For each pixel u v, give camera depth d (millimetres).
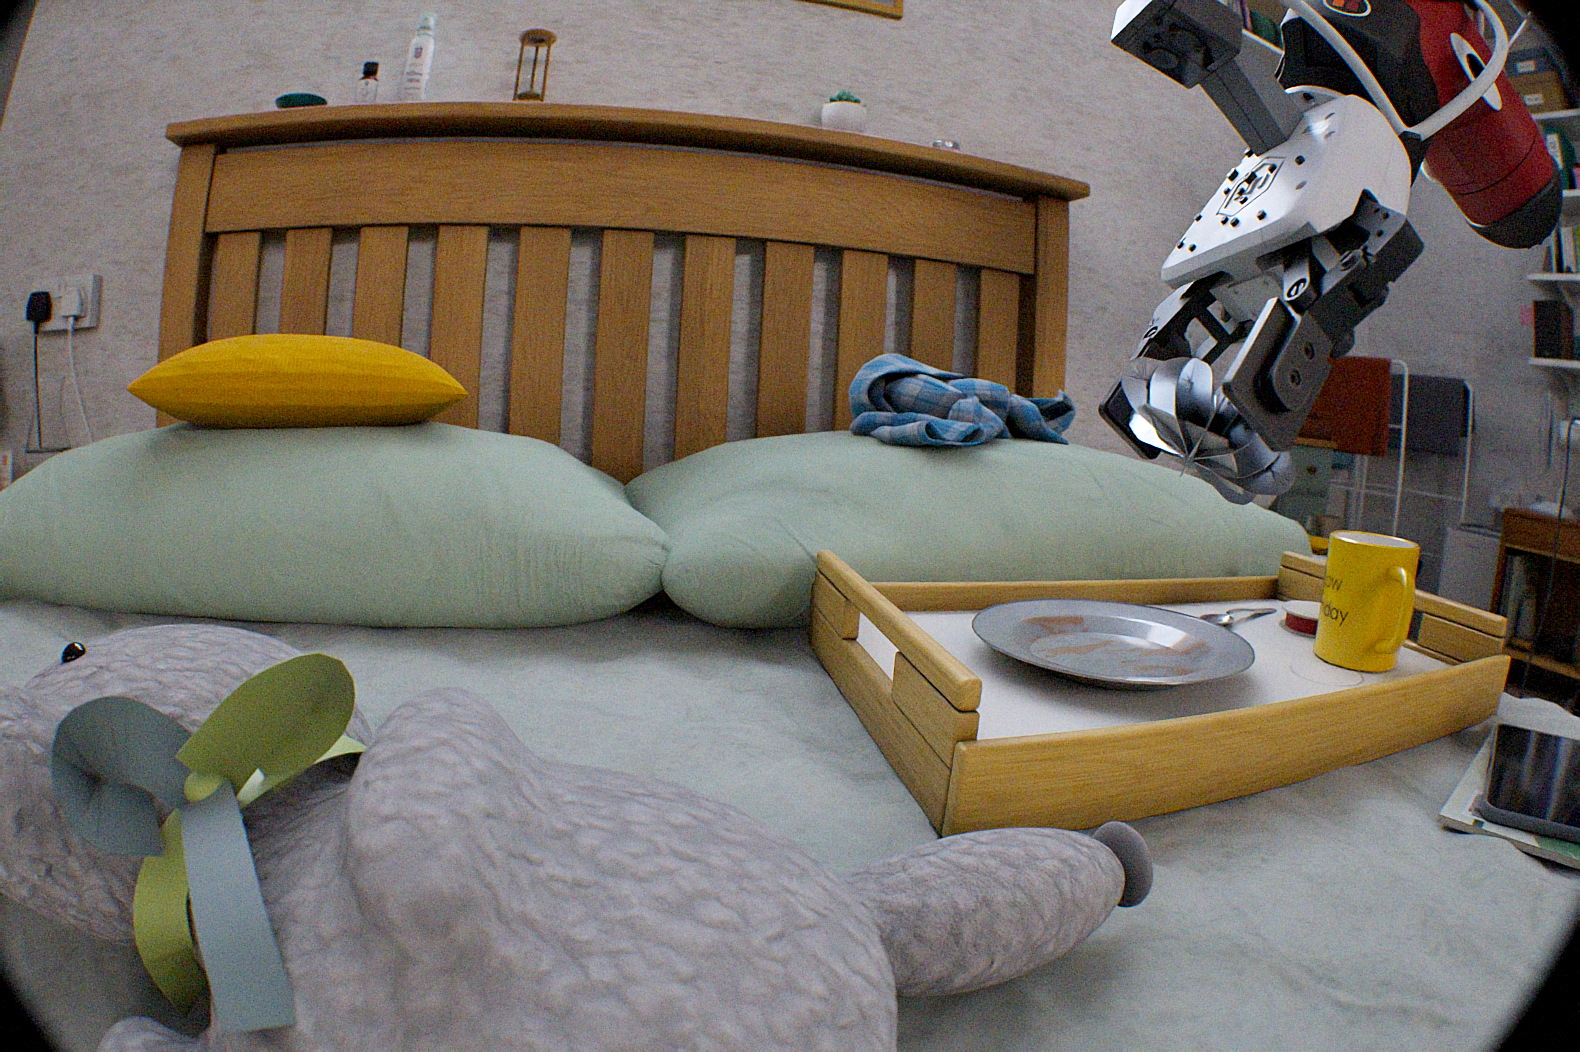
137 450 567
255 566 542
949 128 1249
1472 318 2296
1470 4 234
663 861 179
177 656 222
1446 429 2371
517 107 957
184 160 865
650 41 1104
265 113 857
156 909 155
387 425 693
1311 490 2271
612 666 574
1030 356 1270
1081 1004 227
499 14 1034
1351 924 243
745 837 204
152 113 890
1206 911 279
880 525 691
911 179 1245
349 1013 122
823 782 410
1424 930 221
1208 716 365
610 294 1092
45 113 812
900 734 418
